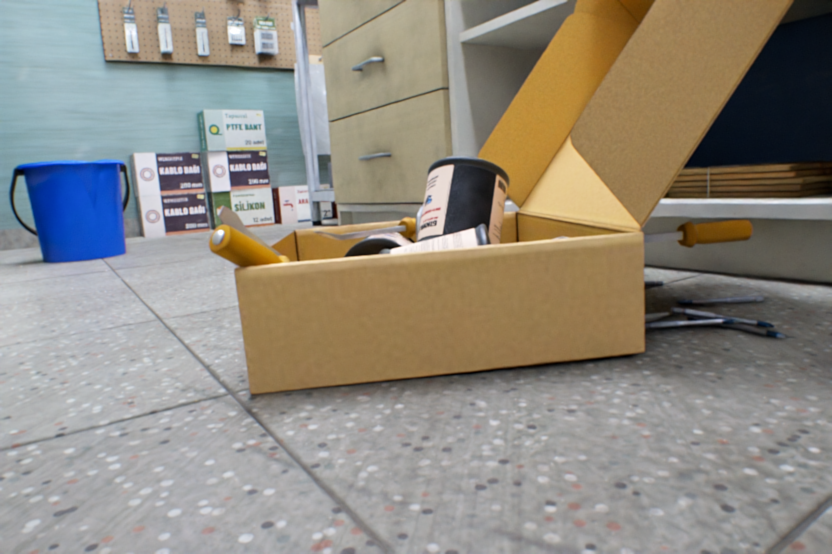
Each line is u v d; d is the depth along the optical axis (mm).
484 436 328
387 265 413
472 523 245
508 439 322
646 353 455
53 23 2102
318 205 2287
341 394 410
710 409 342
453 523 246
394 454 313
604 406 358
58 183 1450
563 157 723
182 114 2394
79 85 2173
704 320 508
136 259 1451
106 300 865
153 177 2247
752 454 285
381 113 1373
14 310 830
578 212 568
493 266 420
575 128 416
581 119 415
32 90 2089
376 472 294
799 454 281
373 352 422
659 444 303
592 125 417
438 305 421
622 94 415
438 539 235
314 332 415
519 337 431
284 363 417
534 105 752
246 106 2539
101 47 2200
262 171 2485
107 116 2238
